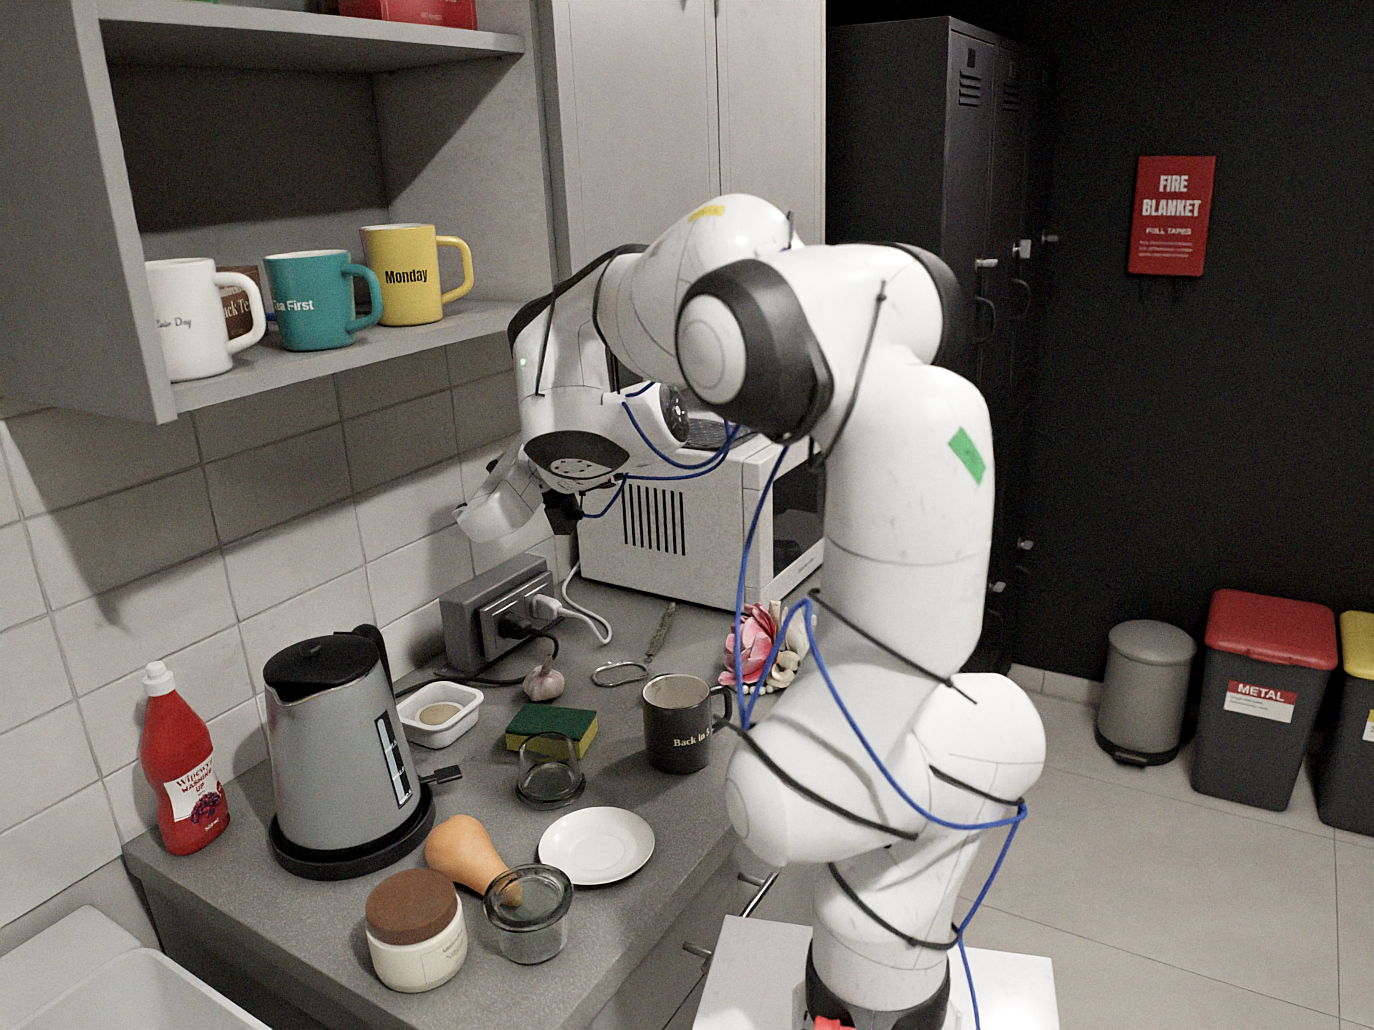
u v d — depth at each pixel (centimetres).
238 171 106.0
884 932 70.7
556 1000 83.7
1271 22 211.5
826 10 229.5
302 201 113.8
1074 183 245.0
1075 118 239.8
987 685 71.9
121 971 94.2
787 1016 89.5
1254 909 205.7
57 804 99.0
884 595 60.4
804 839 64.2
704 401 61.5
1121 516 266.1
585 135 112.7
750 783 65.4
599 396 95.2
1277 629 230.0
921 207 171.9
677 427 99.2
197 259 82.9
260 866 101.3
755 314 56.5
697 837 104.0
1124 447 259.8
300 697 105.9
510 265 117.6
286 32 81.2
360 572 131.1
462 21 101.5
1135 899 211.1
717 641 146.3
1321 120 212.7
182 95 98.9
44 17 64.8
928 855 70.7
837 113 174.1
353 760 97.5
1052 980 91.8
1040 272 248.9
